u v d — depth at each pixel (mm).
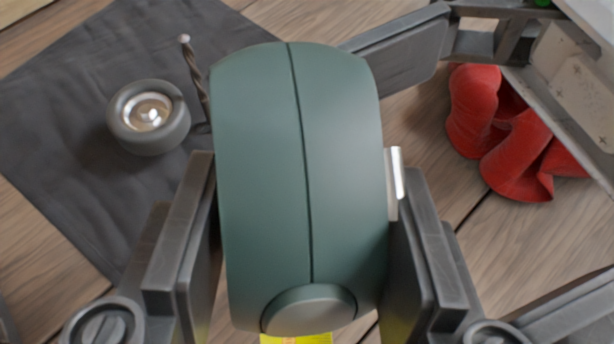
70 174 325
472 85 308
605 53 113
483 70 311
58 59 383
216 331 271
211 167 90
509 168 304
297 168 77
